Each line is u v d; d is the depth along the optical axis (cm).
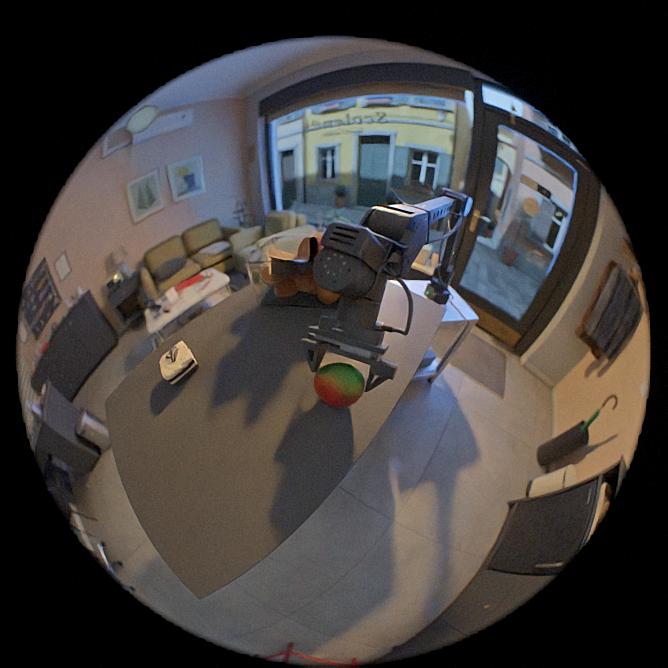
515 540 31.4
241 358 37.3
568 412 73.5
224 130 106.9
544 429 89.3
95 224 56.8
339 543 63.7
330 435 28.2
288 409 30.8
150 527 12.4
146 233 131.6
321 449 26.7
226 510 19.1
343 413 30.6
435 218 28.2
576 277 58.0
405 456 94.1
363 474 88.6
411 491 80.8
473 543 51.4
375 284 21.2
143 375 32.9
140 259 143.3
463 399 115.8
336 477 24.0
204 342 40.1
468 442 95.6
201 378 33.8
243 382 33.8
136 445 22.1
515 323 131.0
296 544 62.4
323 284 19.3
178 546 12.2
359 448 26.9
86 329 90.3
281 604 33.0
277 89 60.5
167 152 76.7
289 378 34.7
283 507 20.7
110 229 81.9
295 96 70.7
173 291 113.2
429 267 144.8
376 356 24.0
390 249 19.4
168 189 118.7
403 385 34.0
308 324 43.9
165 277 142.3
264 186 200.0
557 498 26.0
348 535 66.7
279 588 41.7
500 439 93.2
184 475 21.3
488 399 114.3
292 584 44.7
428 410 112.0
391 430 104.6
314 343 28.3
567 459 50.0
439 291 78.2
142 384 31.3
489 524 56.9
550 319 97.9
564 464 50.6
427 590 35.8
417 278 151.8
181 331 42.7
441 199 30.9
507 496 65.7
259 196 213.5
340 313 24.9
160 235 150.5
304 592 41.4
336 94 64.3
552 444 65.2
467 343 150.2
